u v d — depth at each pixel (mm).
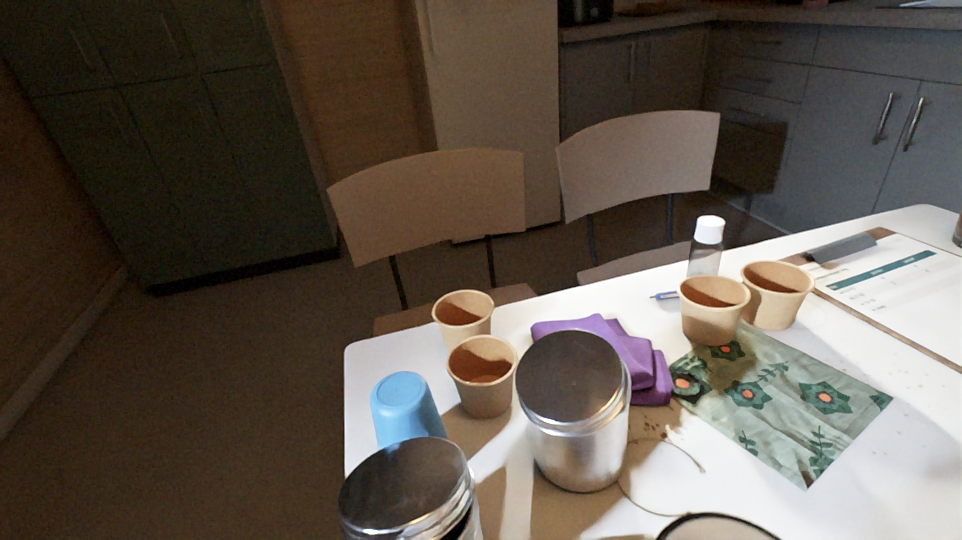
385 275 2174
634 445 424
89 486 1338
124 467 1382
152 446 1440
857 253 638
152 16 1671
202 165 1953
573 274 2009
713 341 514
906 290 562
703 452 411
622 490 389
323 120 2452
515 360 454
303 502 1221
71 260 2056
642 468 404
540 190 2252
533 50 1922
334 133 2497
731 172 2266
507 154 1069
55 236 1993
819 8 1704
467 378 504
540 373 366
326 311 1972
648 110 2262
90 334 2017
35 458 1450
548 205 2304
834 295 567
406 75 2446
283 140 1985
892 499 359
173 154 1905
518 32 1872
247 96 1868
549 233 2354
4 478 1396
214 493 1273
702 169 1218
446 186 1096
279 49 1920
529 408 349
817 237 691
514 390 497
